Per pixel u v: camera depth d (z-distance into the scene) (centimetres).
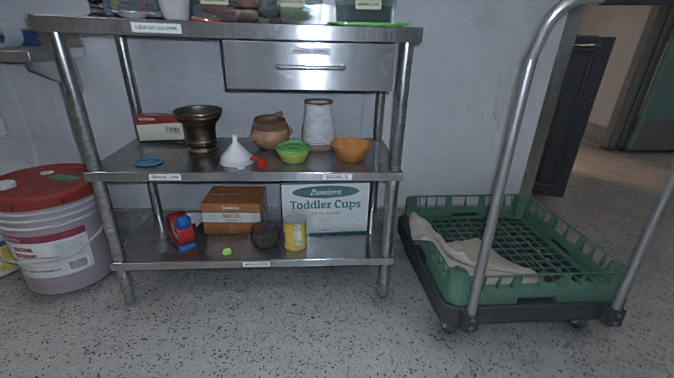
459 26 125.9
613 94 278.3
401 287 129.7
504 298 99.5
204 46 123.7
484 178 151.0
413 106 136.6
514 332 112.1
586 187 216.4
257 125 115.1
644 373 100.8
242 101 132.0
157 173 100.1
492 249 122.9
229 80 89.8
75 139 134.3
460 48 129.0
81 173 126.2
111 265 111.5
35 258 114.8
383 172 104.1
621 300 97.4
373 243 124.4
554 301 103.3
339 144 116.8
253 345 105.1
